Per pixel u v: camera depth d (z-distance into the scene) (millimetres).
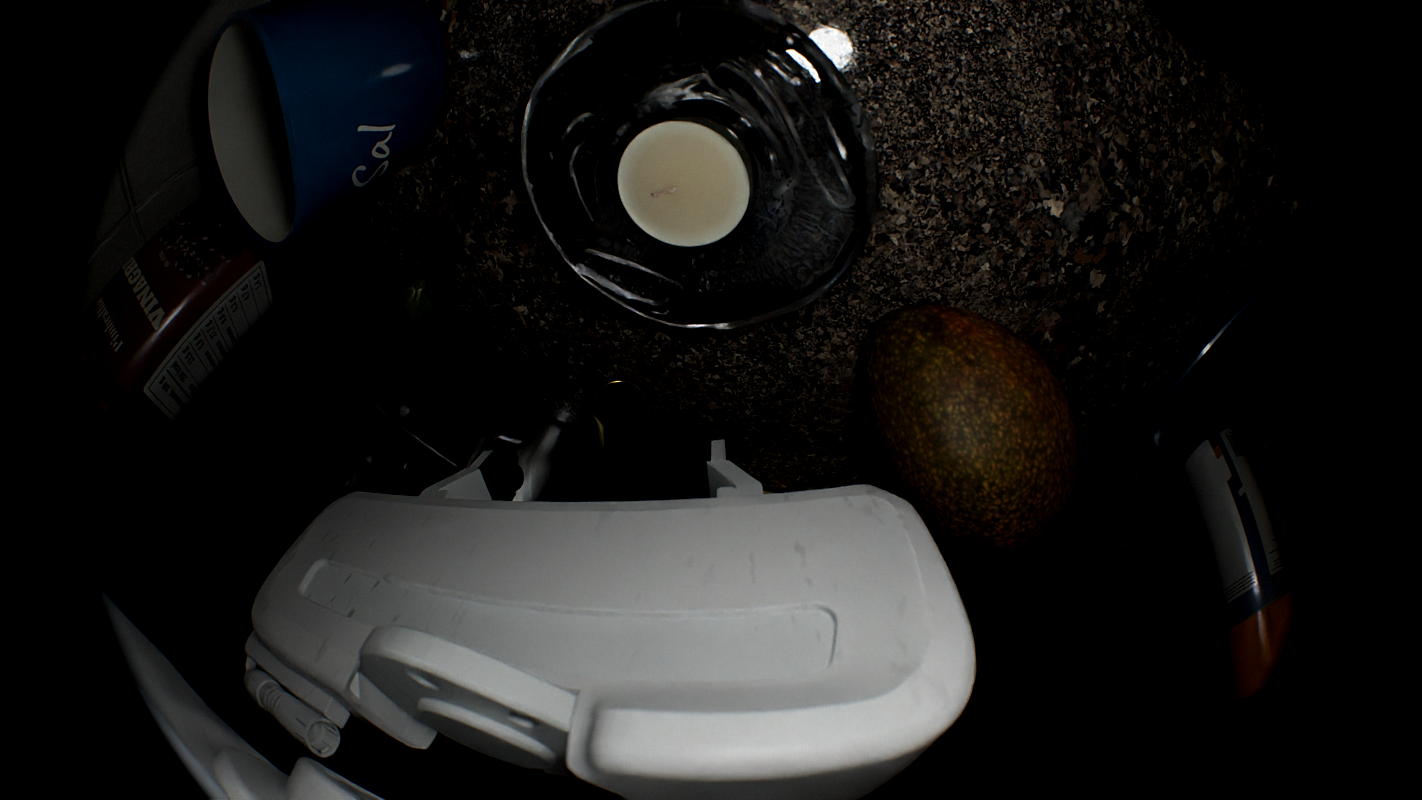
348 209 147
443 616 68
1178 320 85
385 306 201
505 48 88
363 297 199
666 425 219
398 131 89
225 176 58
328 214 86
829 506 93
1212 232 54
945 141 87
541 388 222
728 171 92
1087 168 72
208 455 204
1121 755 398
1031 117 70
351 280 190
